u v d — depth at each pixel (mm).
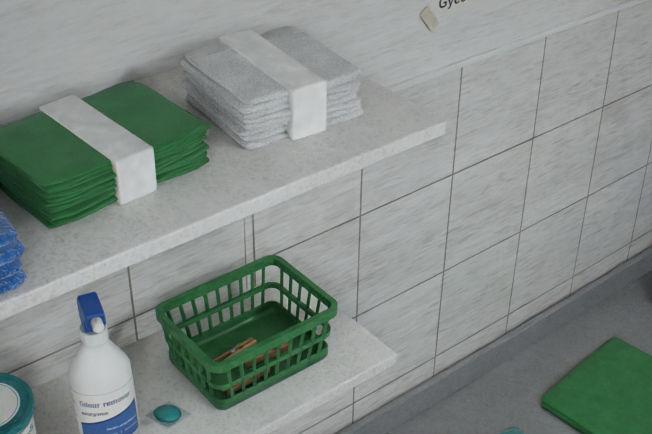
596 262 2163
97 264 913
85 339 1141
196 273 1418
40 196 952
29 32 1095
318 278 1592
